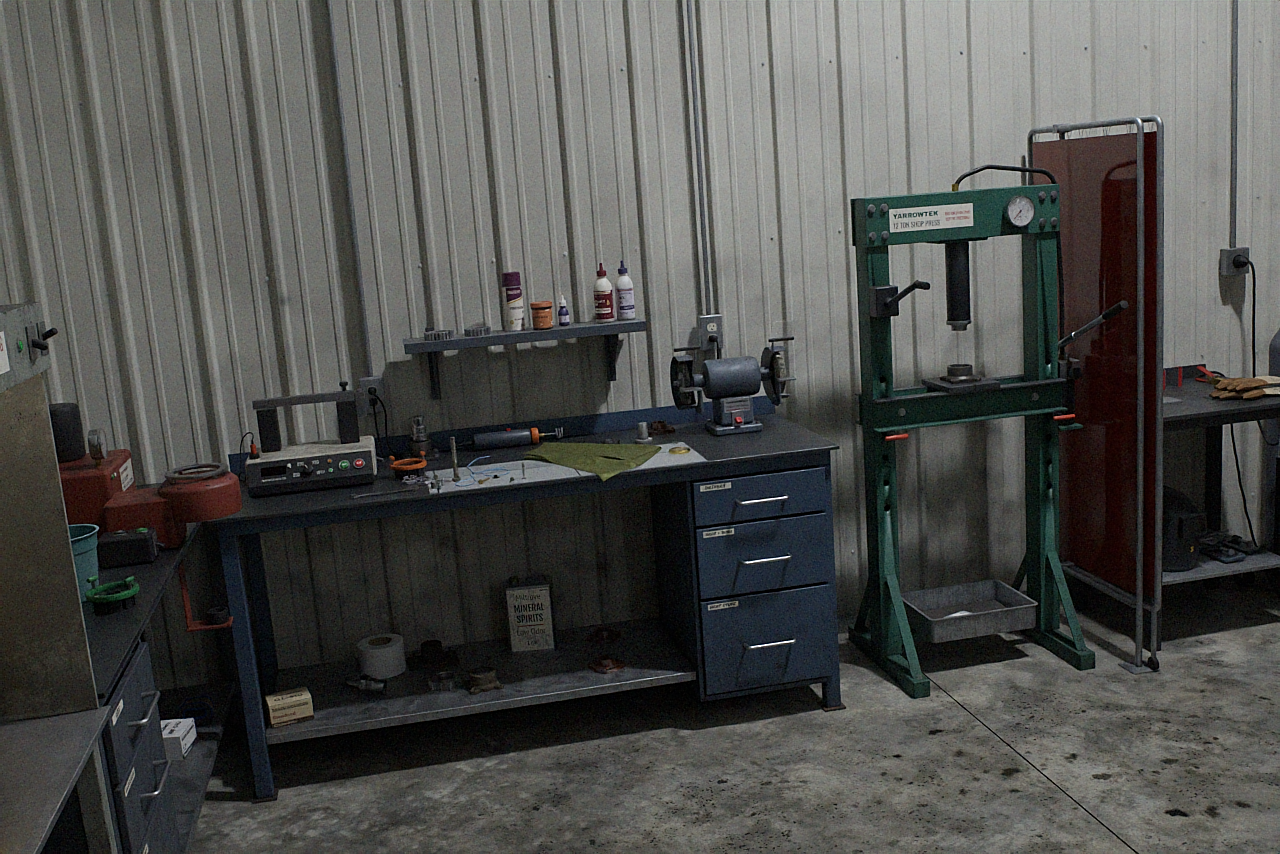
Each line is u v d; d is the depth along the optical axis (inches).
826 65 173.60
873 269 161.86
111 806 92.62
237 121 158.52
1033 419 172.24
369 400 164.88
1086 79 182.20
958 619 169.02
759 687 159.13
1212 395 173.19
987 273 184.13
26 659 85.33
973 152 179.76
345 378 166.89
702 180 171.09
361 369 167.00
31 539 84.06
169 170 157.87
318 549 170.14
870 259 161.54
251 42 156.63
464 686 158.22
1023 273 170.48
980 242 182.25
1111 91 183.33
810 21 172.05
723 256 175.19
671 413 175.48
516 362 170.85
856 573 188.00
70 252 157.03
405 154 163.71
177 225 159.21
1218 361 195.10
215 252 160.77
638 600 181.34
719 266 174.54
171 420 163.20
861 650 180.64
